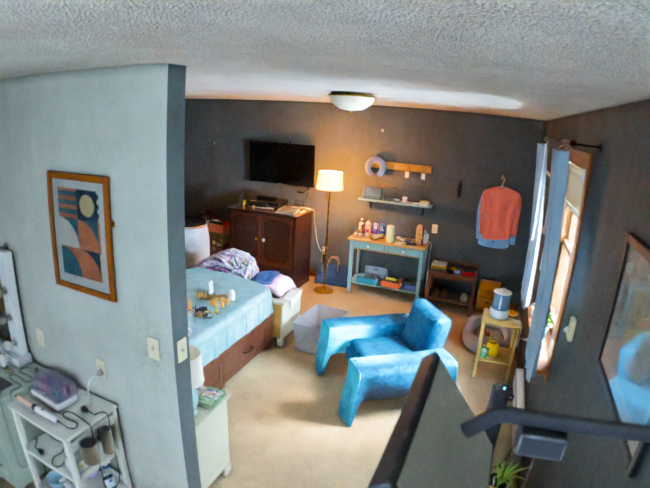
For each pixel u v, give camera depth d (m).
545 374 2.722
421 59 1.318
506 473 1.970
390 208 6.153
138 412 2.262
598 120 2.306
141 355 2.144
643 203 1.424
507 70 1.336
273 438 3.238
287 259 6.016
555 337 2.692
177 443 2.207
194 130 6.968
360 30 0.946
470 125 5.555
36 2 0.649
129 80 1.822
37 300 2.389
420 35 0.944
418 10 0.723
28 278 2.379
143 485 2.431
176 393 2.115
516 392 3.703
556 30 0.719
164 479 2.334
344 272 6.384
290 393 3.835
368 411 3.641
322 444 3.209
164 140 1.818
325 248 6.071
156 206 1.904
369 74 1.912
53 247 2.193
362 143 6.094
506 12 0.659
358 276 6.133
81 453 2.002
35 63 1.535
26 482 2.270
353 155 6.174
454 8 0.681
